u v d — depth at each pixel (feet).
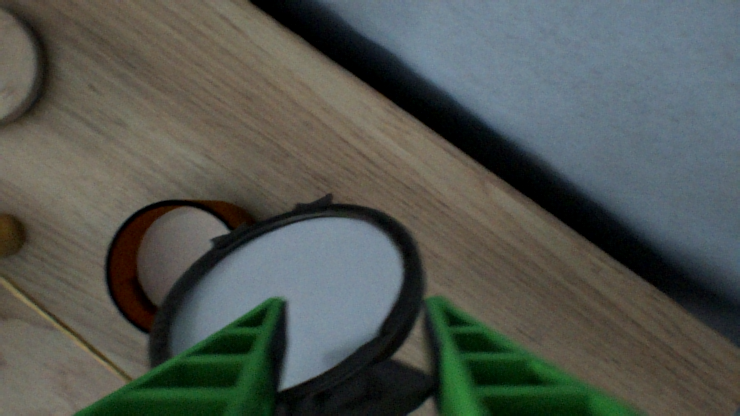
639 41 0.679
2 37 1.248
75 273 1.322
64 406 1.329
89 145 1.316
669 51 0.659
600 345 1.373
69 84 1.311
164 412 0.330
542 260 1.362
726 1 0.533
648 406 1.382
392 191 1.345
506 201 1.356
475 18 0.901
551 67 0.889
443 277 1.355
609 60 0.761
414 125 1.343
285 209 1.337
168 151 1.323
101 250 1.323
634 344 1.376
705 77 0.661
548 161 1.354
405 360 1.356
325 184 1.338
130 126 1.318
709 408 1.387
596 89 0.861
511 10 0.805
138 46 1.314
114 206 1.322
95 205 1.320
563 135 1.130
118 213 1.322
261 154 1.331
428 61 1.239
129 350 1.331
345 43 1.542
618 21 0.669
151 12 1.313
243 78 1.325
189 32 1.318
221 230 1.171
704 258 1.278
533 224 1.359
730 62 0.609
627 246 1.621
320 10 1.405
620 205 1.312
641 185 1.110
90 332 1.327
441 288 1.355
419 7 1.001
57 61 1.308
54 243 1.319
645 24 0.642
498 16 0.846
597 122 0.970
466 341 0.423
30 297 1.200
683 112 0.763
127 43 1.313
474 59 1.061
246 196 1.332
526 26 0.820
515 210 1.357
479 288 1.359
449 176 1.349
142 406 0.329
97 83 1.313
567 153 1.214
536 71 0.938
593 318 1.371
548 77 0.929
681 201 1.055
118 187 1.321
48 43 1.306
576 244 1.365
